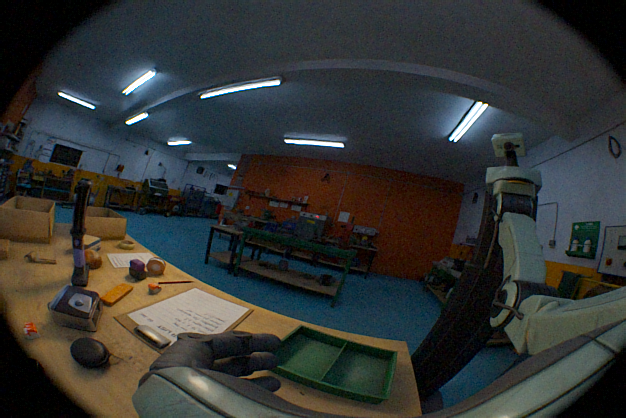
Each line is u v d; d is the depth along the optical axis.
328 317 1.678
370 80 1.243
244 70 1.398
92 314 0.129
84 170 2.356
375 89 1.558
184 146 4.912
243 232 2.276
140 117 2.155
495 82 0.813
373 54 1.011
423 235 3.891
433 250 3.801
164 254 2.178
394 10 0.421
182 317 0.311
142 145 4.013
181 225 4.589
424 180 4.002
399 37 0.720
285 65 1.272
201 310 0.374
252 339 0.088
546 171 1.217
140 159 4.158
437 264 2.837
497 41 0.351
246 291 1.903
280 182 4.754
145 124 2.956
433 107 1.590
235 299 0.503
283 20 0.648
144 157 4.274
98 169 2.799
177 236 3.359
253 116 2.660
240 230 2.456
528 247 0.228
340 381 0.218
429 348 0.528
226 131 3.448
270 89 1.824
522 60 0.389
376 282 3.292
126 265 0.424
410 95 1.506
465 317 0.495
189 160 5.933
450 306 0.561
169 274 0.511
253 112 2.512
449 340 0.490
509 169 0.386
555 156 1.016
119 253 0.478
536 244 0.225
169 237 3.093
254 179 4.940
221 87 1.504
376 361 0.294
